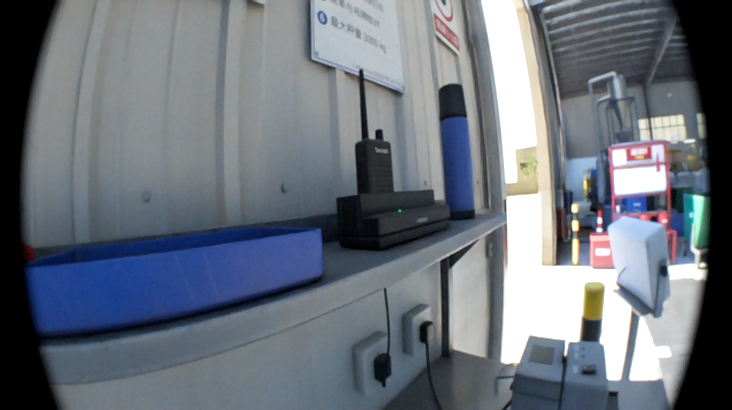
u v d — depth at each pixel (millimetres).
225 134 329
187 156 301
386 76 589
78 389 143
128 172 239
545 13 10623
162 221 273
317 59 446
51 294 62
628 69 12260
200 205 313
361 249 335
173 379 251
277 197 402
